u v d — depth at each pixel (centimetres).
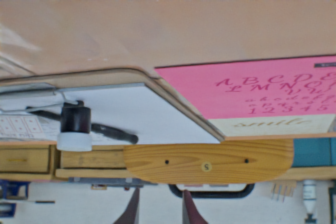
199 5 17.1
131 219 21.2
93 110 36.3
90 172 204.5
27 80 27.9
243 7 17.2
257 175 87.9
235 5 17.0
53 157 211.5
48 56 23.8
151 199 250.2
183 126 43.9
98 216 258.3
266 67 24.8
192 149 92.8
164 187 249.3
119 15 18.2
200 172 92.0
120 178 200.7
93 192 262.6
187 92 31.3
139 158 94.6
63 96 29.4
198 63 24.8
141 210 250.7
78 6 17.3
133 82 28.0
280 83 28.2
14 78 28.4
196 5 17.1
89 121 34.8
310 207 205.8
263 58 23.6
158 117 39.1
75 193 266.3
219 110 37.4
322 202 220.2
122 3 17.0
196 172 92.2
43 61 24.7
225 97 32.6
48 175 206.9
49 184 273.5
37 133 41.6
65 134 33.5
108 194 259.2
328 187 200.0
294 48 21.8
